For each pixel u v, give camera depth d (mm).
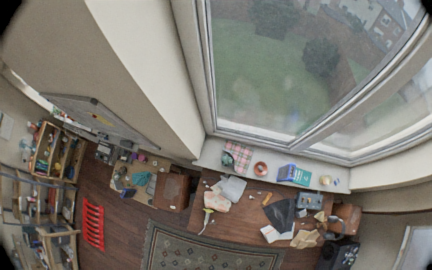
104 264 1334
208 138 1012
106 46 143
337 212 969
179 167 1866
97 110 416
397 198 491
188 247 1541
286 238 838
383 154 549
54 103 508
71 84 270
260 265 1444
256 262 1462
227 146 989
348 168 924
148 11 176
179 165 1828
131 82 232
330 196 922
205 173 1000
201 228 885
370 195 815
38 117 992
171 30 272
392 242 593
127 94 282
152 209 1693
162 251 1508
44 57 137
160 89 320
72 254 1130
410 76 128
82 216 1576
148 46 223
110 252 1431
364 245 1059
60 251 1094
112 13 113
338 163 908
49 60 153
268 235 754
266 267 1429
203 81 479
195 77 466
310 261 1404
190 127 634
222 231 878
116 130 691
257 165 946
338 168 929
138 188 1302
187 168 1862
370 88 272
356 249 1015
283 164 952
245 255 1502
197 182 1787
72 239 1243
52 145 1244
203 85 500
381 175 562
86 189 1730
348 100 376
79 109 474
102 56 164
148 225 1622
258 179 928
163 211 1690
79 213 1586
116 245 1485
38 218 719
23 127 712
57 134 1294
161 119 390
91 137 1443
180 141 587
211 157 973
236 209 924
